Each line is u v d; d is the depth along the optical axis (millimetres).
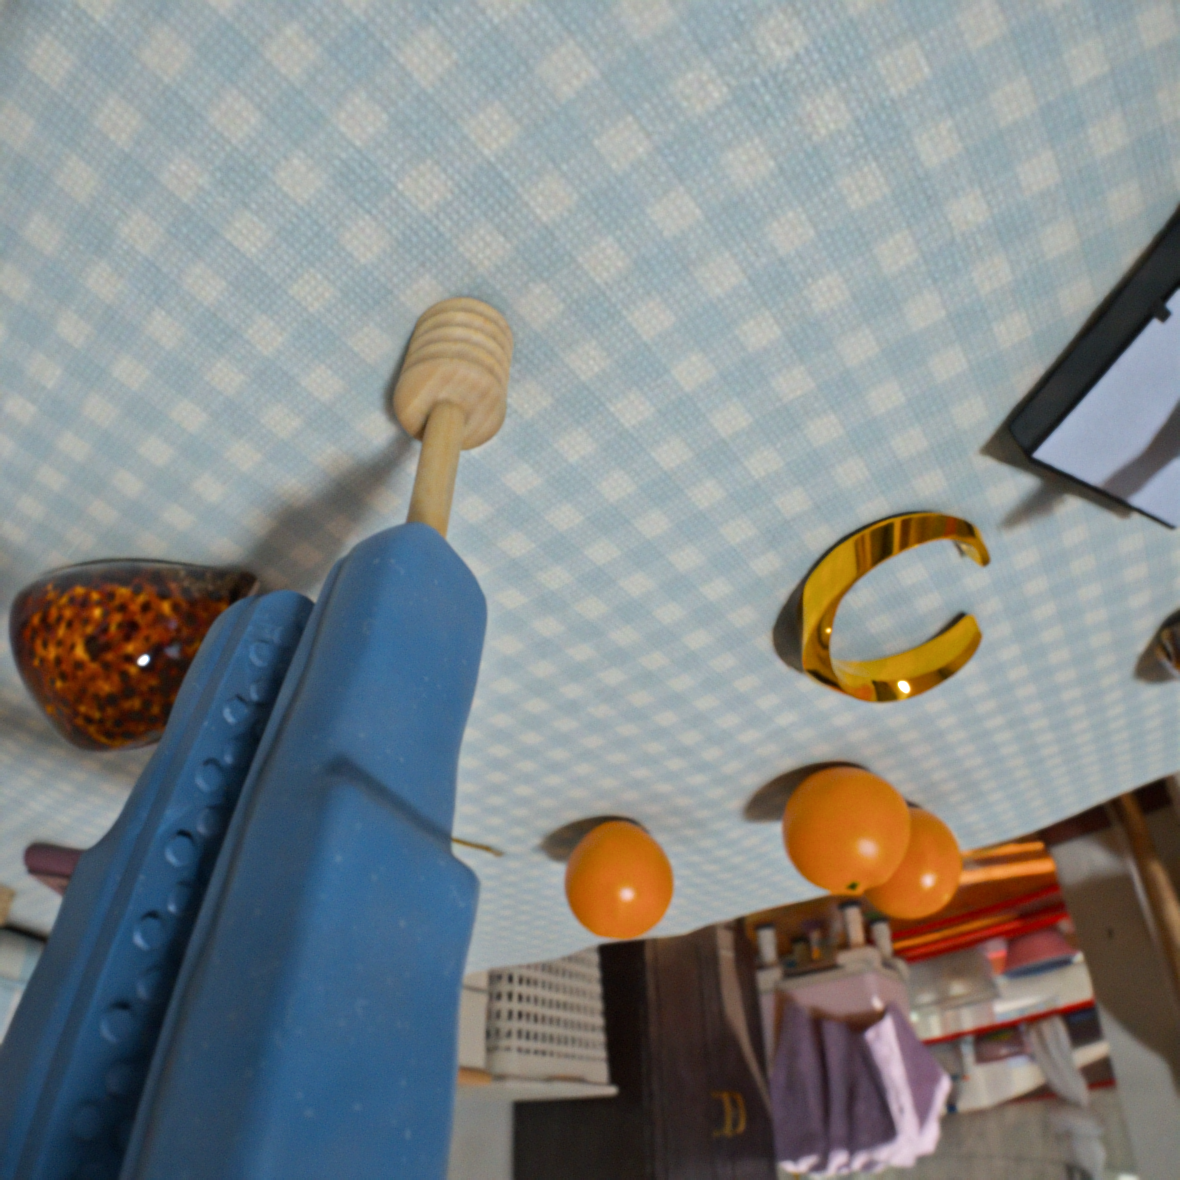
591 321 147
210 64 104
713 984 1875
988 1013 2583
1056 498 185
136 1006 53
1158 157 115
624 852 302
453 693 74
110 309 138
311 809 52
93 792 310
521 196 127
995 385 158
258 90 109
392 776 61
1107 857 1620
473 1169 1483
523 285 140
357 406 161
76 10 94
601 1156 1458
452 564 83
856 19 103
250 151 117
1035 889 2290
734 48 107
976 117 114
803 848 273
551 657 234
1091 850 1655
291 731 61
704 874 383
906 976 2234
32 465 169
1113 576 210
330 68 107
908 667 230
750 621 221
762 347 152
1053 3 97
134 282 134
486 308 141
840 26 104
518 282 140
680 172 124
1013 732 284
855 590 212
